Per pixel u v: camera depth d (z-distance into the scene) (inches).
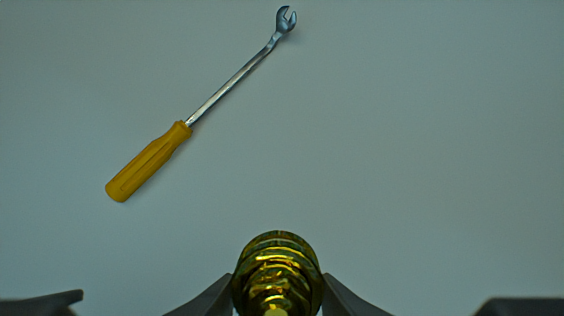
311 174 12.14
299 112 12.40
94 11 13.37
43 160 12.87
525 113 11.86
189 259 12.12
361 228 11.83
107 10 13.33
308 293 4.77
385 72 12.34
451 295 11.40
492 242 11.49
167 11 13.16
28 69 13.30
